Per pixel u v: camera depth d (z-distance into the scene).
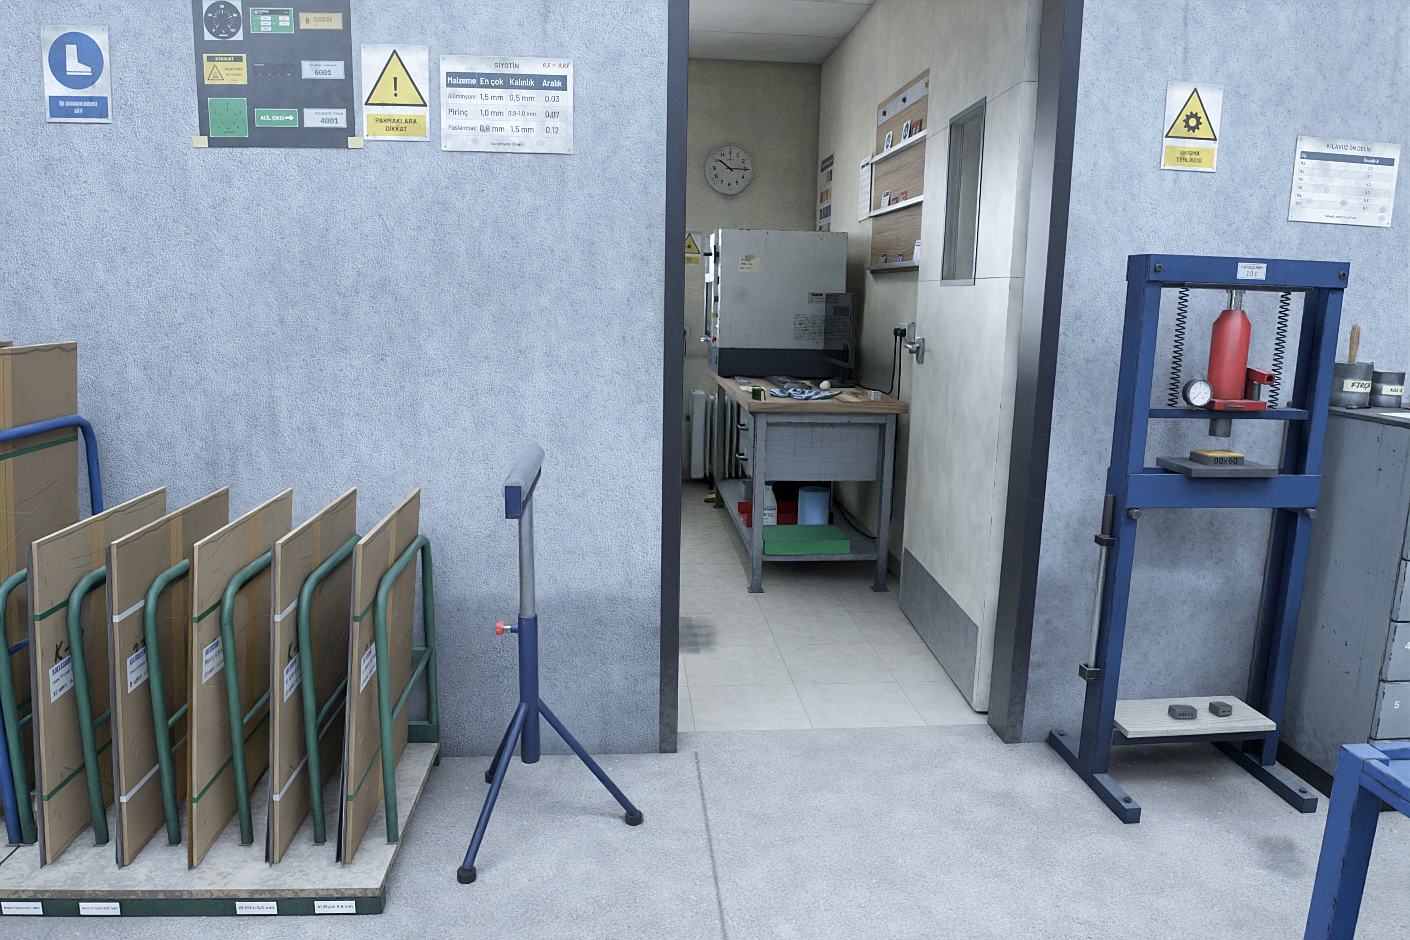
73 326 2.092
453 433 2.215
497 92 2.078
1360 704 2.123
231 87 2.027
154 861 1.788
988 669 2.644
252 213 2.082
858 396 3.803
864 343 4.578
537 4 2.052
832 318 4.325
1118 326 2.308
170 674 1.908
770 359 4.546
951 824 2.105
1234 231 2.288
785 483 4.484
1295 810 2.164
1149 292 2.042
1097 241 2.263
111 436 2.146
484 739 2.367
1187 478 2.124
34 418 1.922
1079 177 2.229
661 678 2.375
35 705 1.693
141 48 1.996
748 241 4.431
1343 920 0.789
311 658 1.805
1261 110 2.236
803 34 4.947
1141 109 2.211
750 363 4.541
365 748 1.856
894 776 2.318
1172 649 2.490
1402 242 2.332
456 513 2.252
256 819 1.950
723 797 2.207
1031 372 2.347
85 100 2.003
